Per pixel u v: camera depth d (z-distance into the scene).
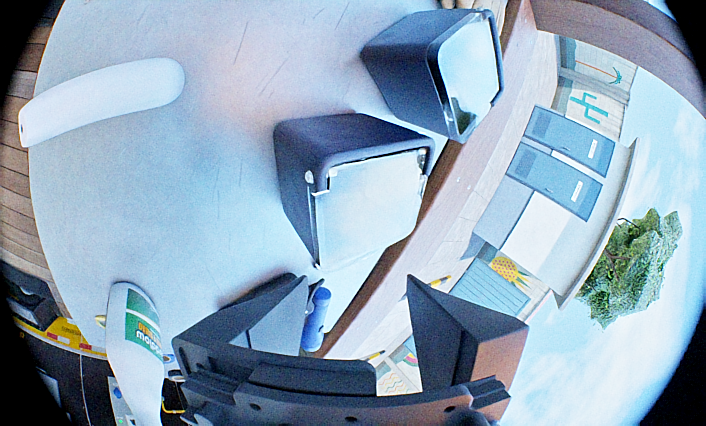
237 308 0.068
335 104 0.196
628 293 2.347
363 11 0.157
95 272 0.105
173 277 0.172
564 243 2.921
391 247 0.408
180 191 0.147
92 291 0.103
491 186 3.811
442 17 0.138
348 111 0.208
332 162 0.110
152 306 0.156
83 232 0.090
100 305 0.112
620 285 2.866
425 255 0.470
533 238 3.420
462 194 0.428
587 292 4.496
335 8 0.144
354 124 0.163
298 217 0.164
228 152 0.160
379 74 0.182
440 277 4.791
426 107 0.175
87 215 0.091
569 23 0.230
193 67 0.111
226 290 0.223
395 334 5.720
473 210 3.750
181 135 0.129
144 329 0.117
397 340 6.463
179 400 0.760
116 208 0.111
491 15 0.121
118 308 0.104
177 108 0.118
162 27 0.080
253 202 0.196
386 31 0.170
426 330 0.082
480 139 0.364
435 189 0.365
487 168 3.210
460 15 0.127
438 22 0.135
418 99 0.174
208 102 0.131
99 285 0.110
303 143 0.127
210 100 0.132
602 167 2.436
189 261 0.178
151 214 0.136
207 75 0.121
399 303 4.517
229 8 0.102
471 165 0.389
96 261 0.105
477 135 0.349
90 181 0.087
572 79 4.282
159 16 0.073
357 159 0.120
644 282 1.897
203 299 0.207
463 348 0.052
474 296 5.989
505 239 3.835
